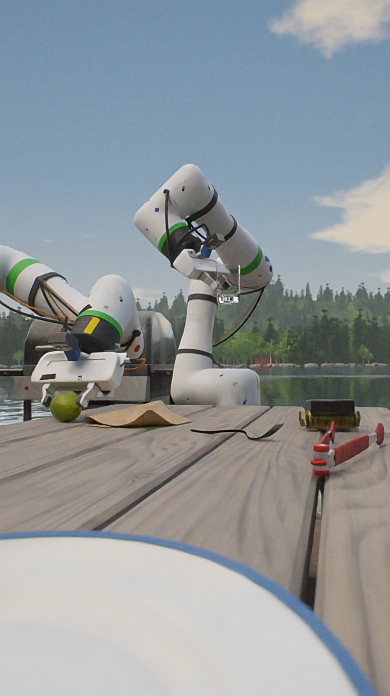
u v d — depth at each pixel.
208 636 0.195
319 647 0.174
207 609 0.212
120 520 0.406
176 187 1.511
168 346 2.717
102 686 0.186
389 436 0.863
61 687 0.186
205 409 1.426
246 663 0.175
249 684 0.165
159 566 0.252
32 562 0.262
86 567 0.257
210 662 0.183
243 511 0.429
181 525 0.393
